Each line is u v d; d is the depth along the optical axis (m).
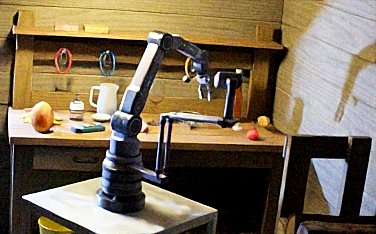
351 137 2.879
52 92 3.835
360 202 2.955
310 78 3.669
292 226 2.738
